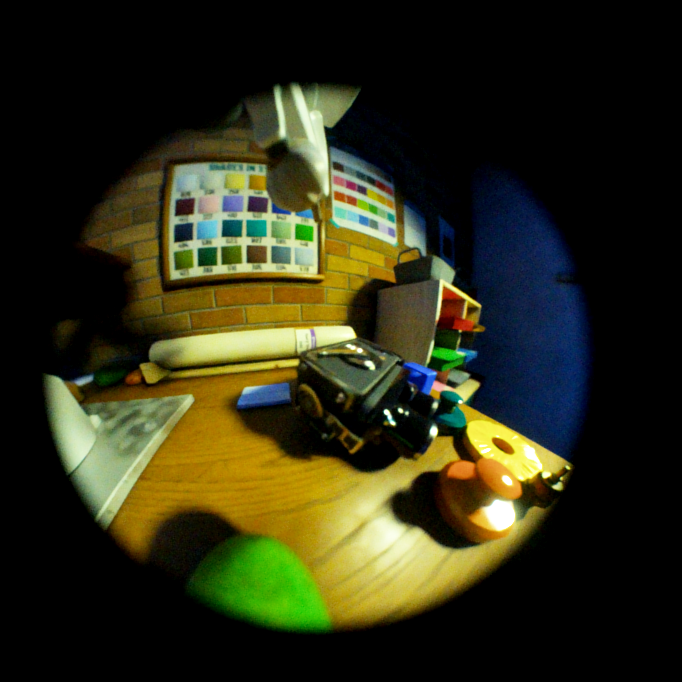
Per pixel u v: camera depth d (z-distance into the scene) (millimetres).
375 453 108
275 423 148
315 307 468
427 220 483
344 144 244
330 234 390
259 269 355
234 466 90
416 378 186
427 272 325
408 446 79
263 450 111
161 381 221
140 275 225
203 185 193
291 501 70
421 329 350
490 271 641
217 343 251
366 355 126
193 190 190
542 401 381
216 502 60
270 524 54
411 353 397
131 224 154
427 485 70
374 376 105
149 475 58
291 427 143
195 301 325
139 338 278
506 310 600
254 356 291
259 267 352
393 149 282
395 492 71
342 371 104
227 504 60
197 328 353
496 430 86
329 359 118
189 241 249
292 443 122
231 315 382
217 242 282
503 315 629
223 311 368
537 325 408
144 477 55
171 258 245
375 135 238
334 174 298
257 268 352
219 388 218
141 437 78
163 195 163
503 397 660
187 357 230
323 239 373
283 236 338
